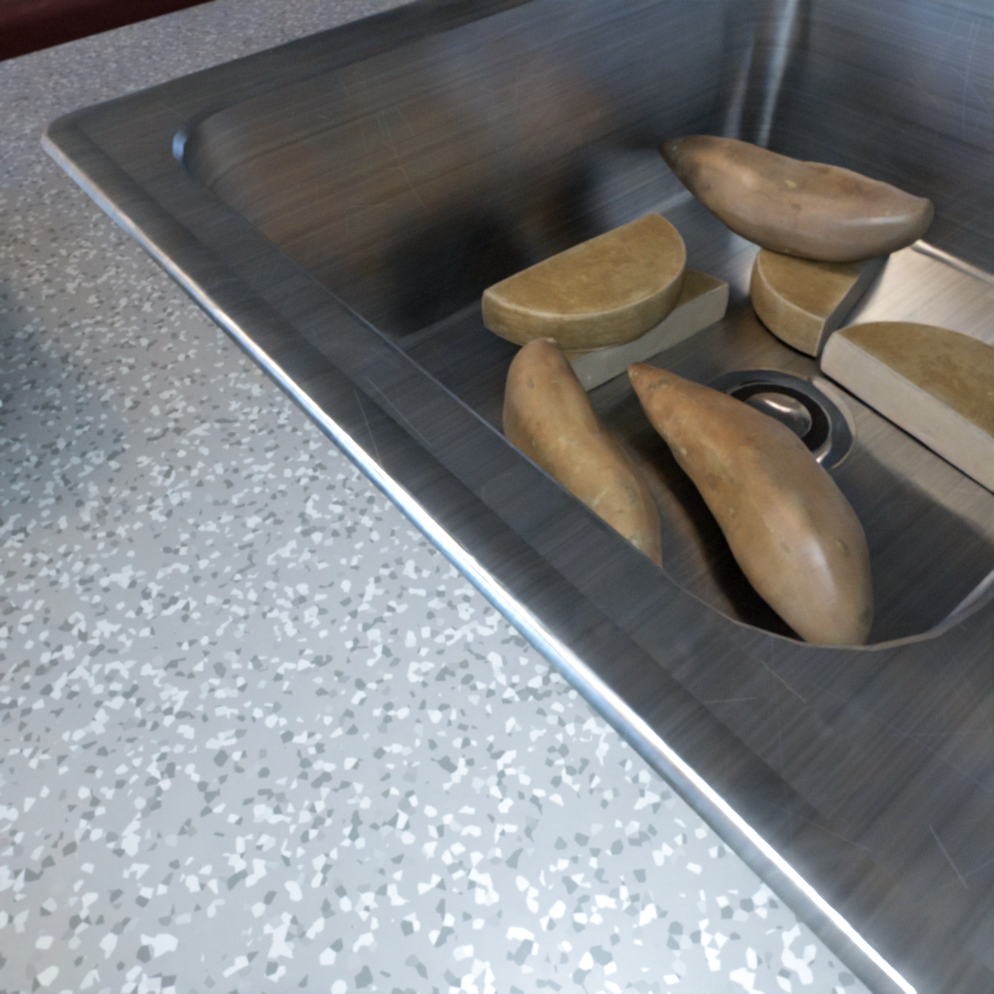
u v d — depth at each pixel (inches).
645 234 20.14
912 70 21.24
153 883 6.37
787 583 14.39
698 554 16.46
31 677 7.57
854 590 14.01
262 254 11.82
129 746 7.11
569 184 21.97
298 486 9.01
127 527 8.71
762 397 19.19
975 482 17.46
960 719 6.93
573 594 7.84
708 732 6.88
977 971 5.71
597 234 23.72
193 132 14.77
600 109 21.25
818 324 19.49
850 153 23.52
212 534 8.61
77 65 16.65
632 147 22.76
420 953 6.00
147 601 8.08
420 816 6.64
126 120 14.75
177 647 7.73
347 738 7.09
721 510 15.85
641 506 14.43
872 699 7.08
